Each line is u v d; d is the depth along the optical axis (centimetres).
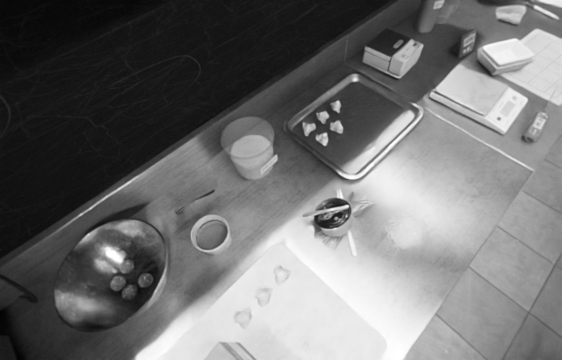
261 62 67.1
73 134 46.4
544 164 168.4
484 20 100.1
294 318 51.1
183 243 61.2
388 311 52.7
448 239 59.4
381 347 48.2
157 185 64.7
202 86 59.2
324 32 77.0
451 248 58.4
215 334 50.2
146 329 52.6
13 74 36.7
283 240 60.7
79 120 45.8
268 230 62.0
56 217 53.5
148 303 47.6
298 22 67.6
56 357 50.9
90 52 41.1
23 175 44.9
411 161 70.0
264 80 71.8
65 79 41.0
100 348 51.3
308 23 70.3
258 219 63.5
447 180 66.8
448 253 57.9
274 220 63.2
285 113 80.0
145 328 52.7
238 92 67.8
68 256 52.2
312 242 60.2
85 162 50.9
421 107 76.7
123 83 47.2
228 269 57.9
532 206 154.7
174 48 49.7
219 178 69.5
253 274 55.5
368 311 52.8
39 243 52.1
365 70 88.4
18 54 35.8
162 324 53.0
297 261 56.5
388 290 54.6
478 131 74.1
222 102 66.1
